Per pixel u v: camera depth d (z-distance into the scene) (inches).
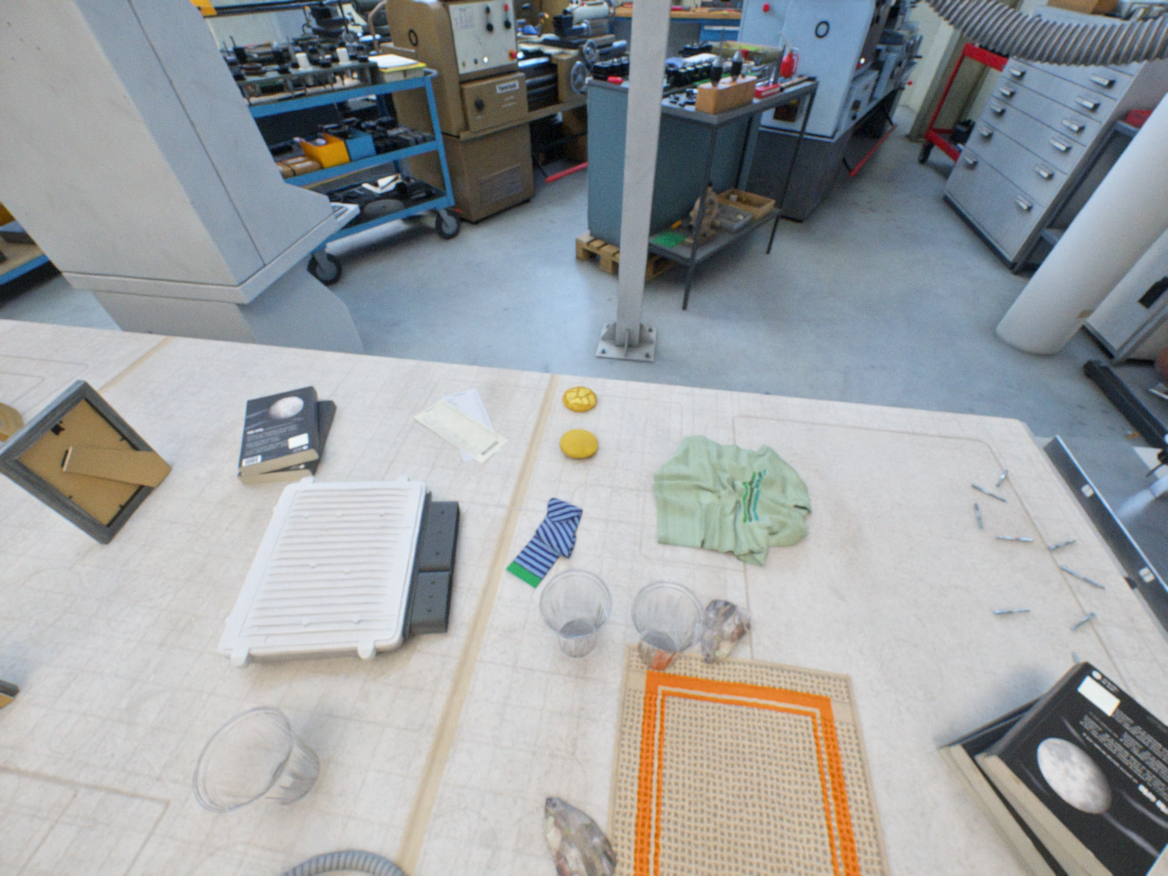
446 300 113.03
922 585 30.48
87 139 46.82
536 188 162.12
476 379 44.38
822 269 123.64
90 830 22.13
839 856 21.45
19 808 22.68
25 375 44.68
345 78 110.18
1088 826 18.99
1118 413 86.87
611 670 26.95
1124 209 79.75
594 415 41.11
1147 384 88.20
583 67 139.49
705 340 102.15
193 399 42.44
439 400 42.29
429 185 131.94
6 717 25.30
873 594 30.06
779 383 92.48
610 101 99.55
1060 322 93.28
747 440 39.12
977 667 27.09
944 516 34.07
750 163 127.92
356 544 29.18
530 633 28.36
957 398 89.59
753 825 22.19
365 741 24.57
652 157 73.27
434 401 42.30
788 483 35.56
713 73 80.67
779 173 137.47
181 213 51.13
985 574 31.00
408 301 112.70
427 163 136.15
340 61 99.40
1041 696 25.33
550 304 111.89
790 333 103.97
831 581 30.66
